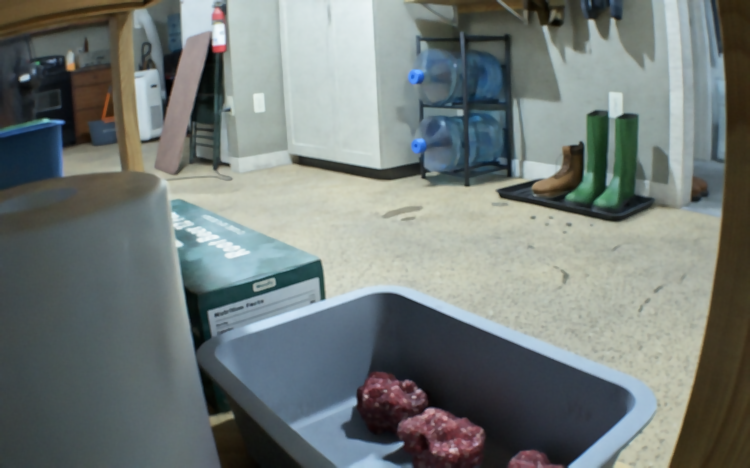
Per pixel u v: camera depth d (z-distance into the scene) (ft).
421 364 1.649
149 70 18.325
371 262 5.654
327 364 1.643
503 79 9.026
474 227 6.616
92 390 0.330
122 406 0.349
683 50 6.364
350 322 1.680
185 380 0.413
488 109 9.437
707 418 0.964
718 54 9.738
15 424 0.312
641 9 6.701
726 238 0.891
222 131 11.704
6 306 0.292
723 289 0.912
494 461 1.375
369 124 9.232
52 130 4.213
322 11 9.532
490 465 1.361
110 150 16.940
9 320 0.295
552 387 1.273
